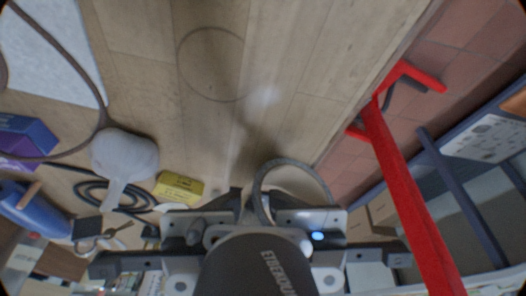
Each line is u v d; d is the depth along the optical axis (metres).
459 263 1.423
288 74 0.152
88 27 0.133
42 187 0.313
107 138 0.180
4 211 0.271
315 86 0.159
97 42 0.140
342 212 0.127
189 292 0.101
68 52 0.144
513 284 0.876
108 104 0.182
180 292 0.101
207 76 0.156
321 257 0.114
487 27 0.835
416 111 1.178
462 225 1.445
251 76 0.155
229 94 0.168
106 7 0.124
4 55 0.146
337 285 0.104
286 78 0.155
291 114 0.182
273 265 0.077
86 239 0.367
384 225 1.630
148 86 0.165
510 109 0.941
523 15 0.780
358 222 1.773
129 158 0.185
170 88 0.166
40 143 0.202
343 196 2.008
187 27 0.130
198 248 0.118
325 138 0.204
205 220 0.123
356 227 1.783
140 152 0.190
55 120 0.200
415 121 1.235
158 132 0.207
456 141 1.122
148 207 0.357
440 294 0.522
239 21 0.126
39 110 0.191
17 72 0.157
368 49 0.136
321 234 0.125
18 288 0.373
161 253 0.117
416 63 0.962
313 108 0.176
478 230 0.886
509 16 0.796
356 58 0.141
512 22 0.811
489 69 0.970
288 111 0.180
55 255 0.590
